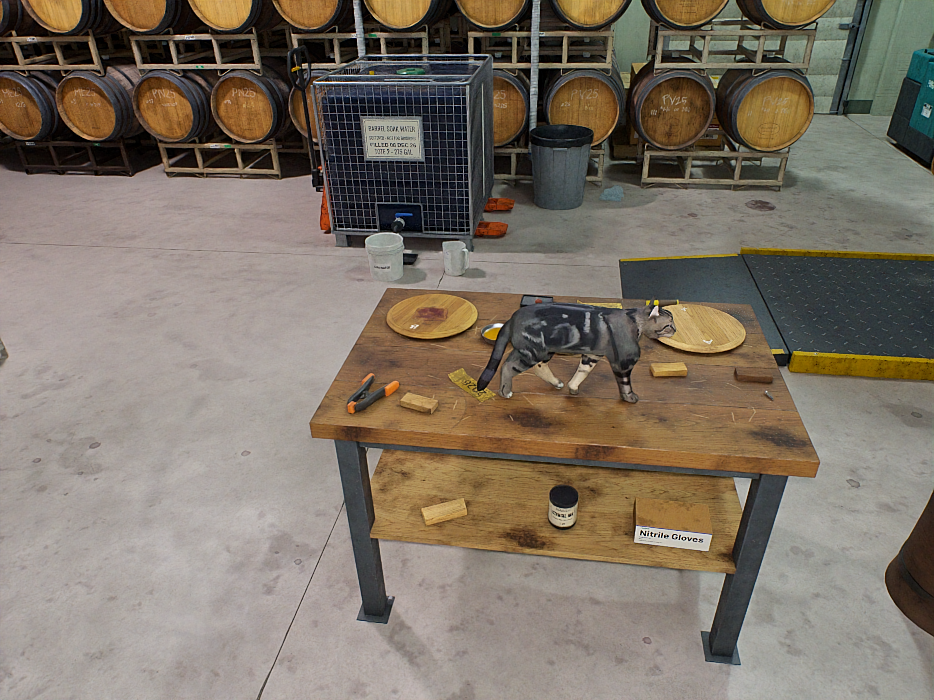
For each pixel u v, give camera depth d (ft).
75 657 6.474
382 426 5.274
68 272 14.374
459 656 6.397
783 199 17.305
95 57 18.629
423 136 13.562
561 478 6.697
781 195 17.576
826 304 11.812
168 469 8.811
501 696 6.046
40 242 15.927
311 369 10.827
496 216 16.702
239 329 12.027
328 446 9.144
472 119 13.705
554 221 16.310
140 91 18.858
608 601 6.891
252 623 6.762
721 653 6.294
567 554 5.892
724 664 6.260
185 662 6.405
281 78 18.870
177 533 7.835
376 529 6.167
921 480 8.302
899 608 6.723
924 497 8.050
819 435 9.099
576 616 6.747
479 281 13.506
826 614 6.694
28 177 20.671
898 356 10.304
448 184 14.022
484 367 5.972
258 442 9.252
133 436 9.430
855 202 16.993
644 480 6.643
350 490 5.865
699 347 6.065
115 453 9.118
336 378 5.875
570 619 6.719
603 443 5.033
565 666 6.282
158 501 8.300
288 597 7.025
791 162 20.127
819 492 8.167
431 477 6.754
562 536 6.042
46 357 11.344
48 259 15.019
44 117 19.591
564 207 16.908
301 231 16.130
